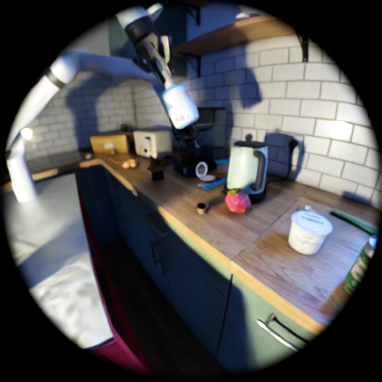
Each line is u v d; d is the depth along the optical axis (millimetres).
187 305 791
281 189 725
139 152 1285
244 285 406
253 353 468
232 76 873
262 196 626
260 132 860
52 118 1419
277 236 461
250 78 802
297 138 719
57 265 360
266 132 837
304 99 653
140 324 1015
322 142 652
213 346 716
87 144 1710
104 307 291
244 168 587
